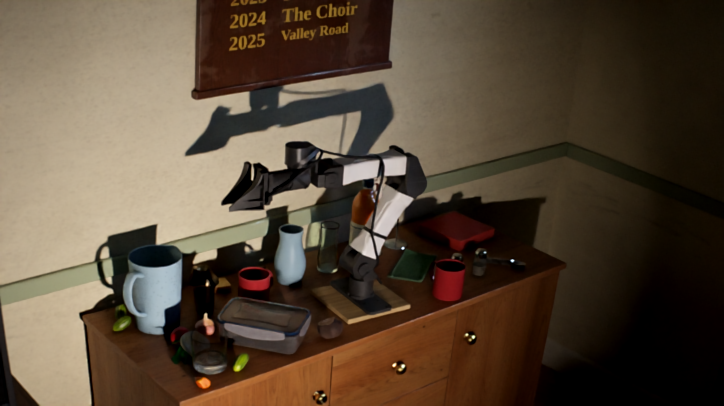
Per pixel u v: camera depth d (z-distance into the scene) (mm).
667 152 3256
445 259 2727
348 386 2551
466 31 3024
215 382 2265
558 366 3866
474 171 3284
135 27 2301
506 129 3334
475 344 2843
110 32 2263
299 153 2329
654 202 3349
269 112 2666
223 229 2712
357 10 2690
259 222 2776
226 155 2631
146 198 2520
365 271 2581
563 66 3400
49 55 2184
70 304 2493
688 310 3342
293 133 2749
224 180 2660
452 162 3223
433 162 3165
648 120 3283
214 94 2496
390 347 2597
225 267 2784
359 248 2573
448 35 2981
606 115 3414
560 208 3686
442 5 2915
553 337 3873
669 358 3453
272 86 2604
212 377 2283
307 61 2652
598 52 3368
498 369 2977
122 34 2286
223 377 2287
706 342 3311
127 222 2511
